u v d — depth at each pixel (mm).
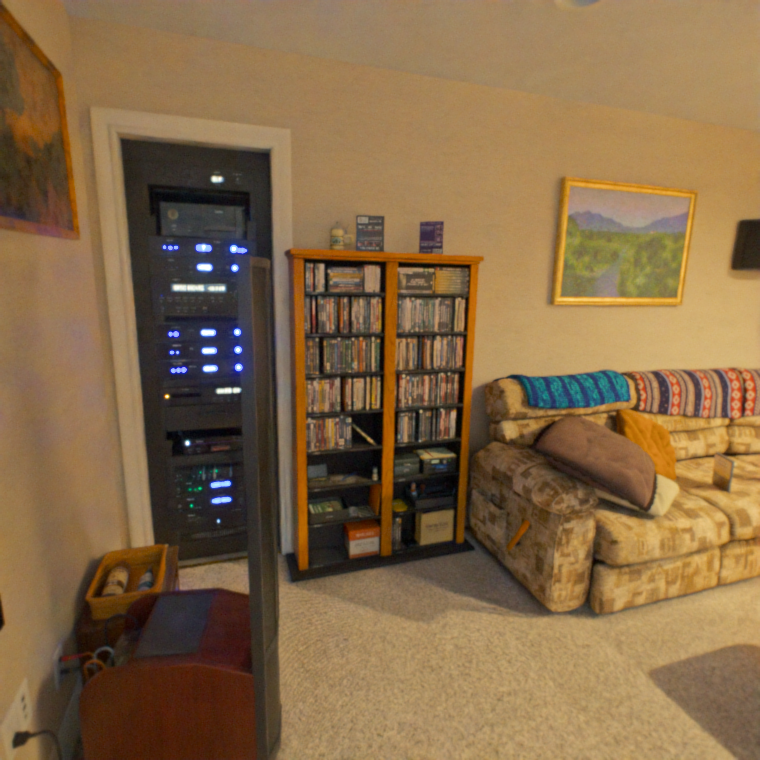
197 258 2237
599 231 2796
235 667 1285
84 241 1923
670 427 2782
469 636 1989
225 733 1305
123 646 1457
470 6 1754
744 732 1575
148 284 2195
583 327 2921
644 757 1485
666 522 2100
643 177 2850
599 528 2085
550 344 2868
